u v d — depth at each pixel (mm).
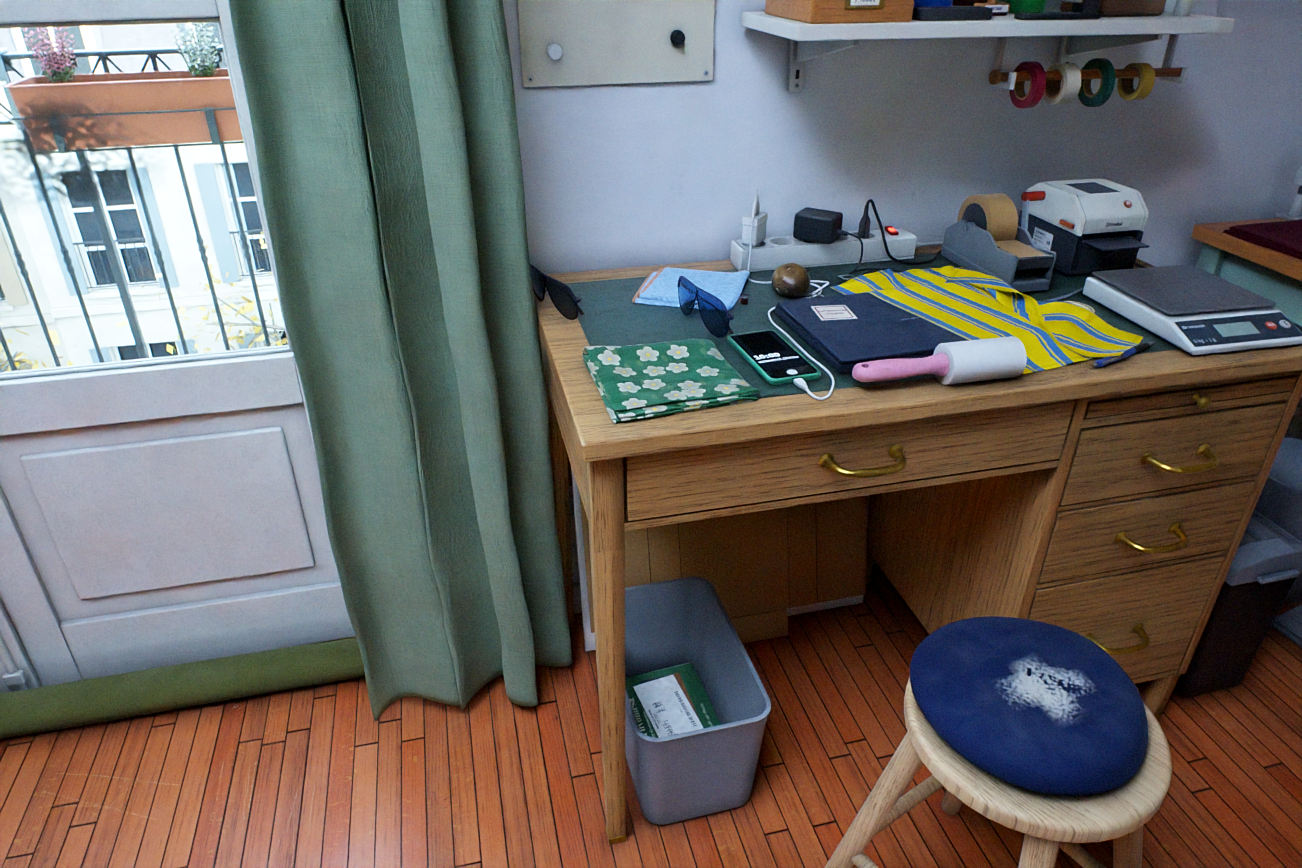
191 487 1503
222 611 1632
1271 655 1711
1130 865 1072
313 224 1137
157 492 1492
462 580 1448
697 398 1028
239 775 1464
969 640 1064
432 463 1318
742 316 1279
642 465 1017
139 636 1614
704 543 1670
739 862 1329
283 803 1417
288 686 1602
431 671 1521
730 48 1357
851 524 1738
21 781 1449
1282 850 1342
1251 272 1625
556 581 1539
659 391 1049
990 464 1152
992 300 1267
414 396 1237
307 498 1577
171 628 1623
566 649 1622
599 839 1364
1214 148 1664
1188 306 1210
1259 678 1657
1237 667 1600
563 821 1391
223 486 1517
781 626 1753
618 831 1345
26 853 1334
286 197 1120
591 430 986
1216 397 1196
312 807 1411
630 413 1003
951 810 1391
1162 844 1353
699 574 1683
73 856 1331
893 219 1570
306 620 1688
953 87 1477
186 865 1320
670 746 1275
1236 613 1508
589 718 1575
